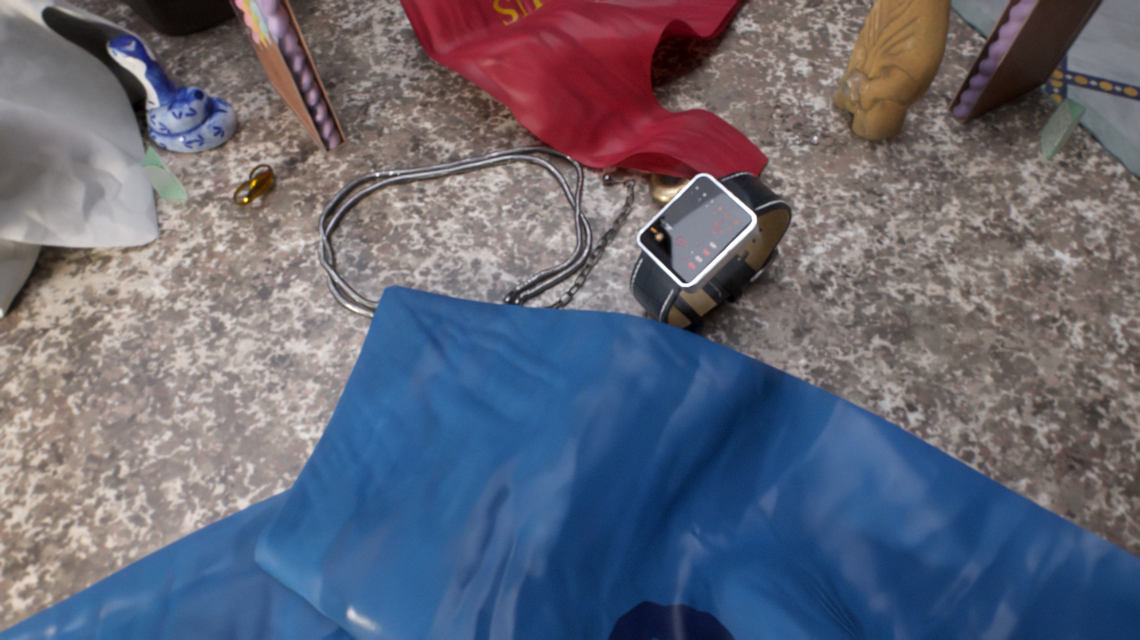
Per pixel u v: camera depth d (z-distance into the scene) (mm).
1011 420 315
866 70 371
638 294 311
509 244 362
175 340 336
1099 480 302
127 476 304
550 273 350
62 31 369
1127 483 301
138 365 329
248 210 373
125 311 343
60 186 348
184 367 329
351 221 369
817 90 414
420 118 404
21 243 342
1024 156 390
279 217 371
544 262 356
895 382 324
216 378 326
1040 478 302
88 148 360
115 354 332
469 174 384
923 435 312
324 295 348
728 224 283
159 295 348
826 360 330
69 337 337
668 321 326
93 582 282
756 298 346
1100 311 342
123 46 351
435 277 352
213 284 351
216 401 321
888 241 362
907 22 335
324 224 362
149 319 341
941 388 323
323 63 427
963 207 373
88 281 352
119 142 387
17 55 358
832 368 328
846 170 385
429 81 419
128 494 300
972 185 380
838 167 386
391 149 393
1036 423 314
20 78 360
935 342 334
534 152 392
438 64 426
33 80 364
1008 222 368
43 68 365
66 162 350
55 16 355
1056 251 359
